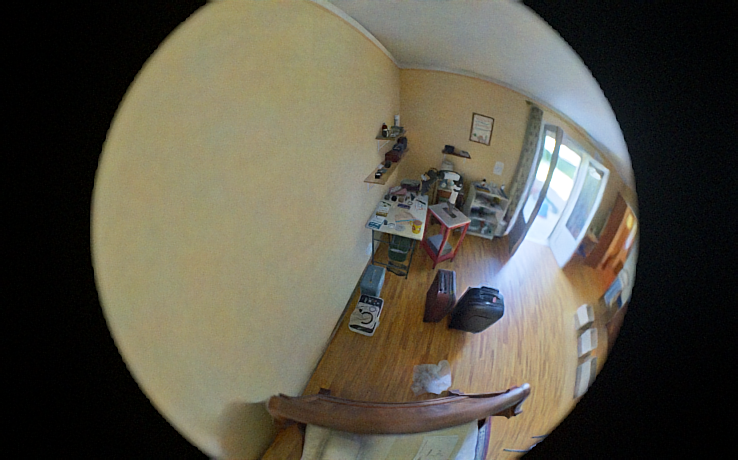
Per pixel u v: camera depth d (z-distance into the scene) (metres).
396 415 0.497
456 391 0.861
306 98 0.558
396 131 1.684
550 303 1.243
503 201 2.054
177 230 0.246
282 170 0.581
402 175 2.749
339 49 0.580
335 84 0.689
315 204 0.846
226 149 0.340
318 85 0.586
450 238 2.468
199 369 0.238
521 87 0.993
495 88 1.278
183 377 0.152
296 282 0.810
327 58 0.546
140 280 0.120
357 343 1.397
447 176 1.469
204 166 0.290
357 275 1.811
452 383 0.967
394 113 1.869
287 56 0.364
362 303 1.597
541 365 0.685
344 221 1.222
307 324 0.974
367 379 1.112
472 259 2.106
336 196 1.033
